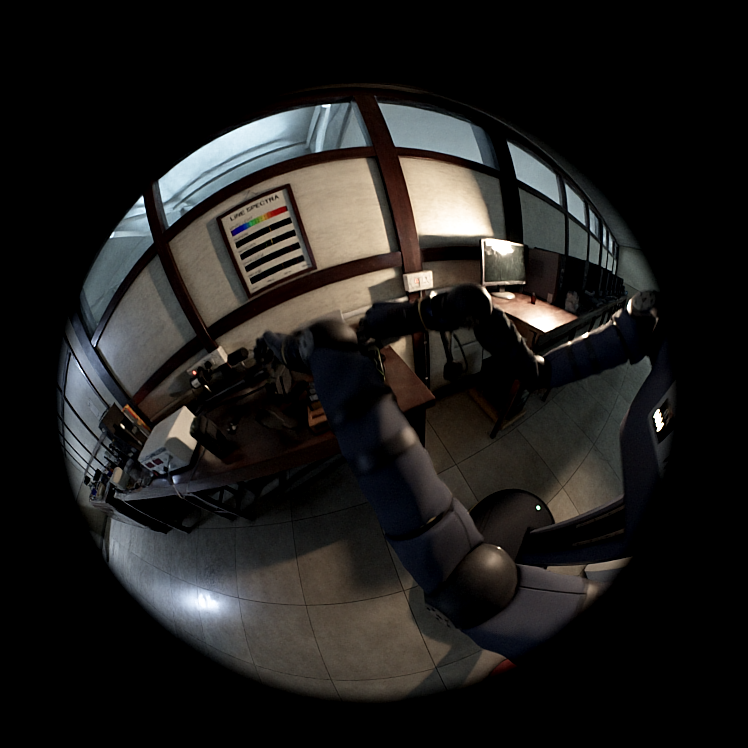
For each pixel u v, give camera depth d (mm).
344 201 510
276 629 376
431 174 442
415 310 259
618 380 812
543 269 598
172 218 647
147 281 349
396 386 469
